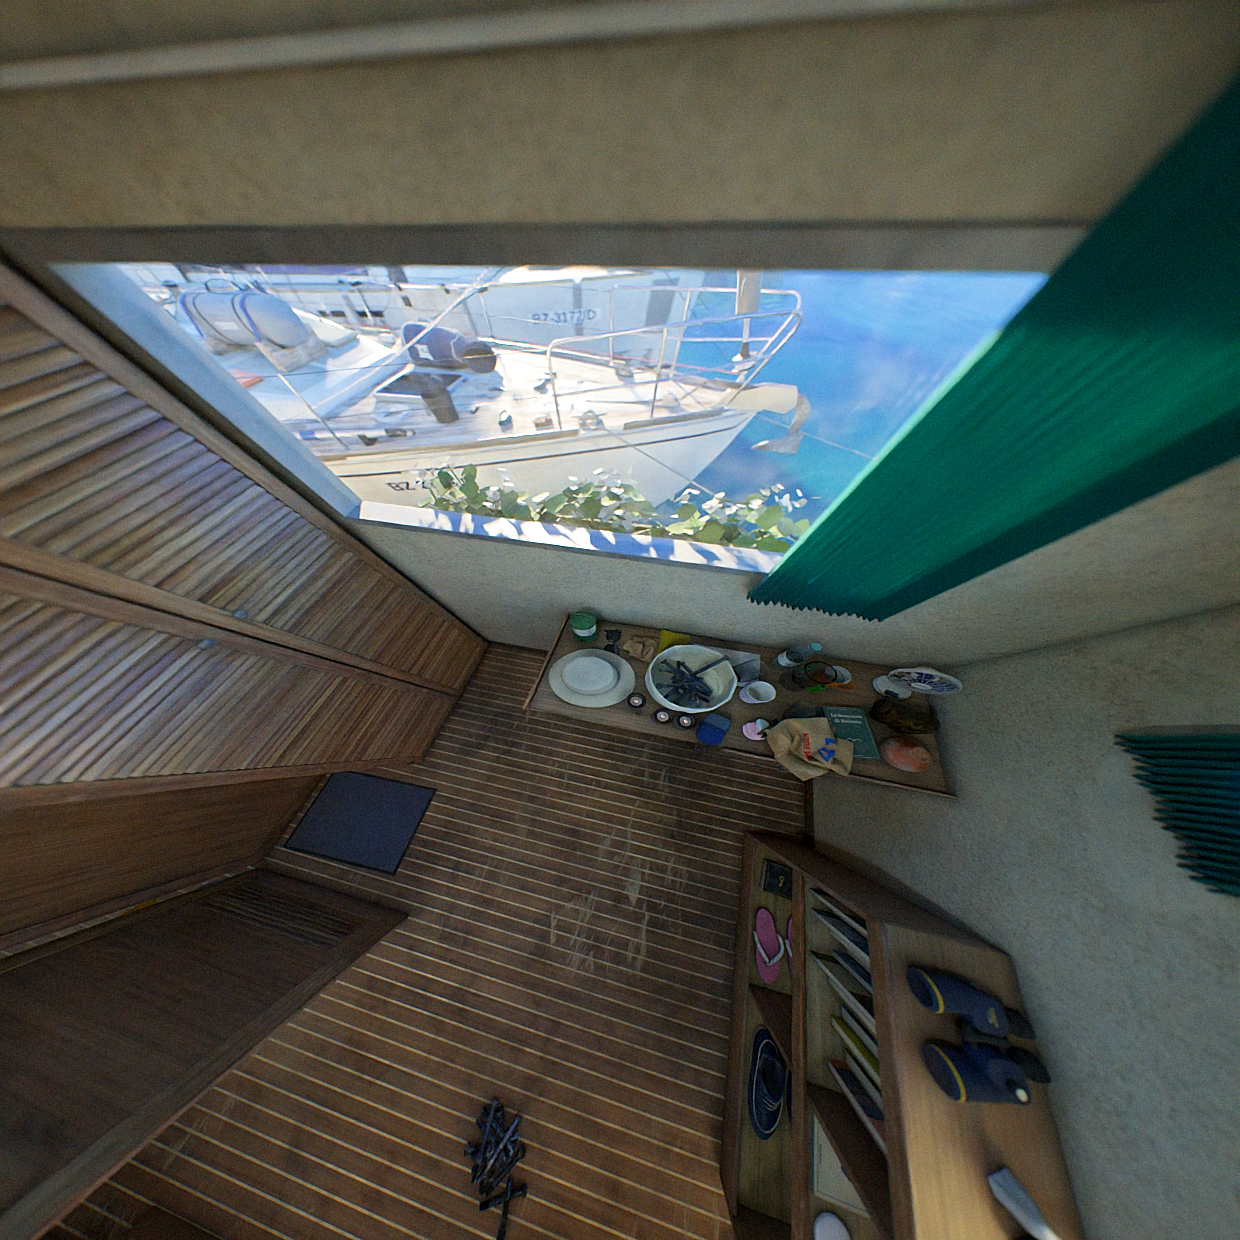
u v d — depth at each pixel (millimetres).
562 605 1152
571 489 841
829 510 485
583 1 197
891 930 698
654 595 931
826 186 240
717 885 1329
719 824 1445
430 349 2855
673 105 222
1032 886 675
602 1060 1086
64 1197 491
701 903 1299
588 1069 1076
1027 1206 497
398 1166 984
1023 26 180
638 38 204
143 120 277
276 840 1447
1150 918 529
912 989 640
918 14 182
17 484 438
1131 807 580
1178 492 390
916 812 961
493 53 218
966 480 391
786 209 253
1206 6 167
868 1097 732
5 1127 547
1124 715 619
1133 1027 516
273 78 244
